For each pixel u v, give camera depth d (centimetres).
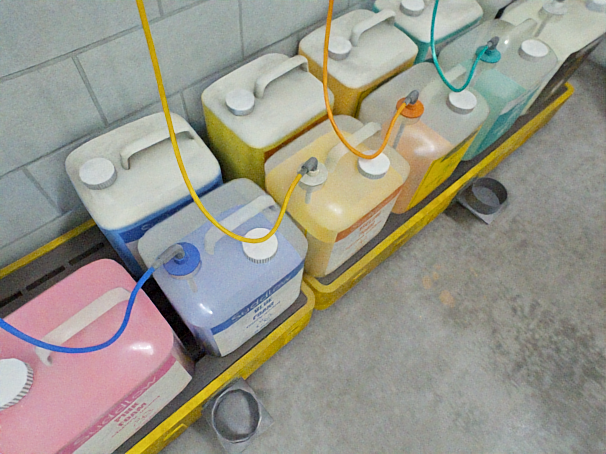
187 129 90.9
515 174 151.0
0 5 70.3
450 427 106.6
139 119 96.4
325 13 124.3
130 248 91.3
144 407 80.1
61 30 78.0
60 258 109.1
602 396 113.2
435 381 112.3
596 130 164.4
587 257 134.7
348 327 118.6
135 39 89.0
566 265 132.8
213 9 96.9
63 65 82.6
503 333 120.2
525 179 150.1
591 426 109.3
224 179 124.8
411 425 106.4
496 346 118.1
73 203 109.3
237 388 94.8
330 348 115.3
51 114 88.0
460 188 131.4
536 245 136.0
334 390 109.7
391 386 111.0
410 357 115.2
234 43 108.3
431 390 111.0
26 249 109.6
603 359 118.1
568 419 109.6
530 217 141.6
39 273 106.6
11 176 91.9
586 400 112.3
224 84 103.9
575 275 131.1
